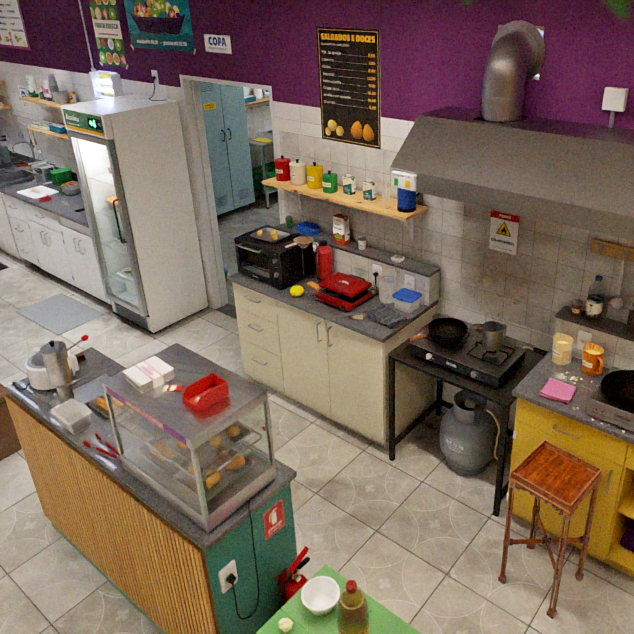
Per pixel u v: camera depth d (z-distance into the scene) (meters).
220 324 5.523
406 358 3.565
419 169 3.074
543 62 3.048
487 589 3.127
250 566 2.509
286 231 4.339
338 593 2.203
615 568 3.227
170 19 4.689
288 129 4.325
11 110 6.926
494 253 3.628
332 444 4.099
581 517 3.159
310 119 4.162
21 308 5.847
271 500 2.508
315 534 3.446
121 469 2.584
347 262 4.230
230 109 7.494
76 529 3.151
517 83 2.992
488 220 3.573
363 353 3.754
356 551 3.343
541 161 2.795
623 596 3.083
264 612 2.675
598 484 2.888
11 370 4.923
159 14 4.749
